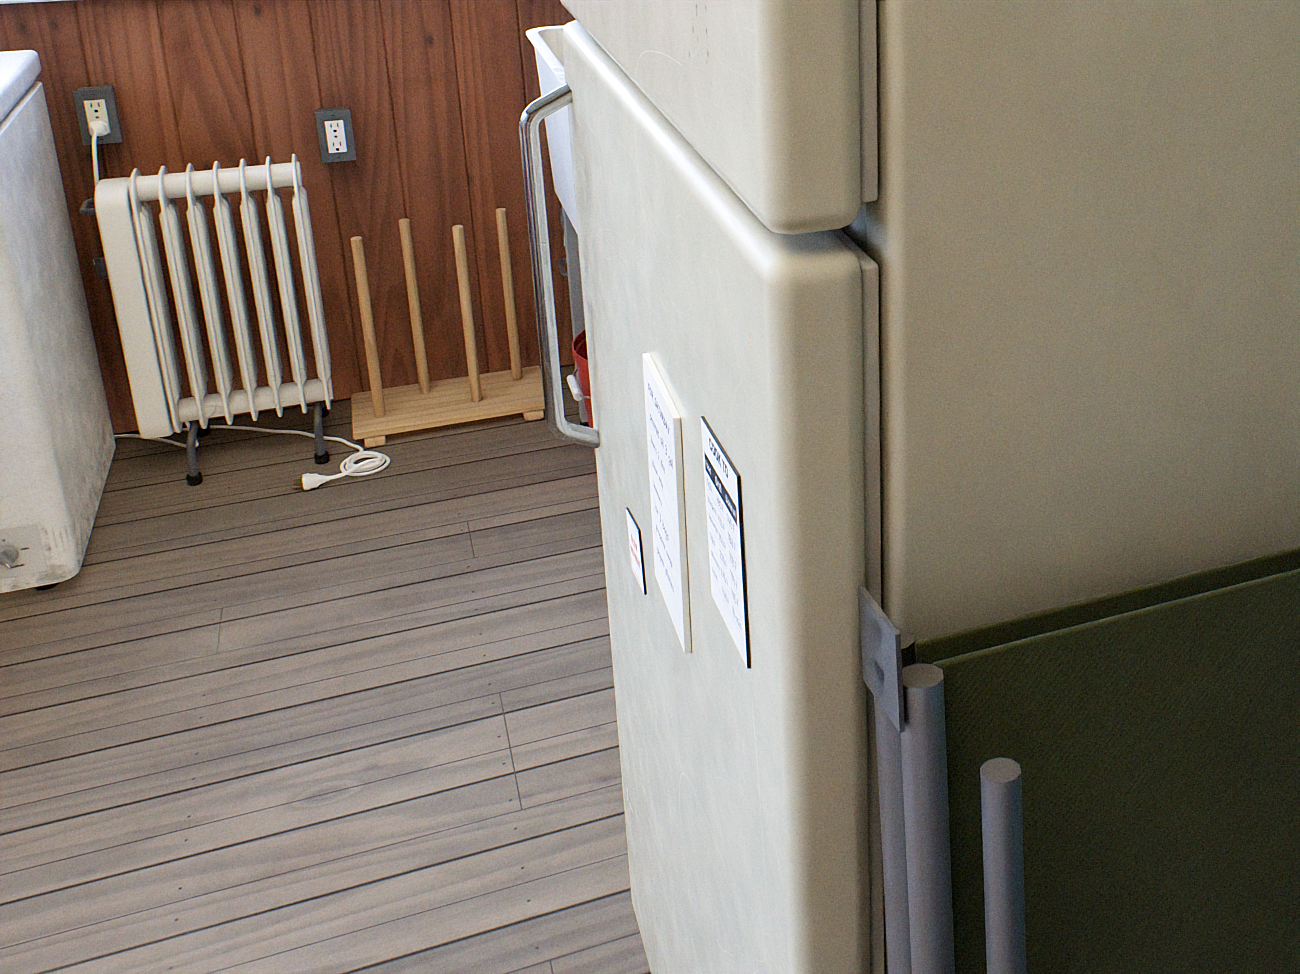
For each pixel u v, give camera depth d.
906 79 0.696
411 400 3.043
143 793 1.954
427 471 2.825
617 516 1.343
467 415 2.986
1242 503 0.873
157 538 2.577
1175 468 0.842
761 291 0.717
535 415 3.036
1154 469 0.836
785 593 0.763
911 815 0.752
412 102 2.991
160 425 2.763
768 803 0.851
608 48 1.068
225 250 2.706
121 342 2.696
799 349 0.717
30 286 2.323
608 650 2.274
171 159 2.839
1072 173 0.751
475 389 3.027
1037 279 0.762
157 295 2.707
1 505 2.311
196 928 1.733
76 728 2.081
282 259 2.757
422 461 2.864
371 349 2.913
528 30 2.764
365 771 2.001
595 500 2.724
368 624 2.333
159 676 2.198
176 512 2.664
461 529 2.618
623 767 1.547
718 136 0.764
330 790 1.964
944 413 0.764
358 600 2.398
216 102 2.840
